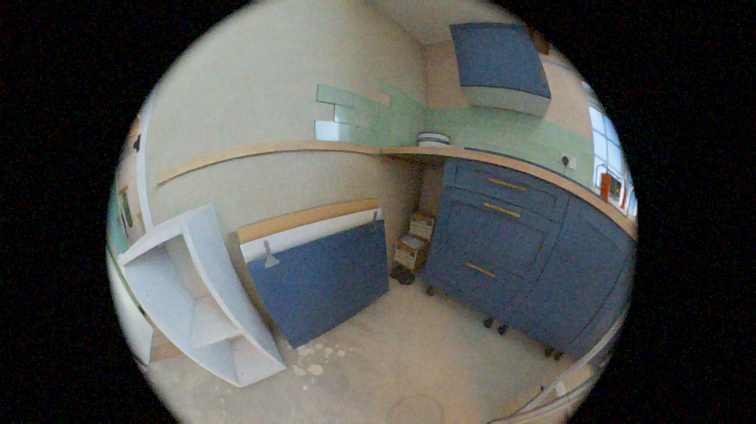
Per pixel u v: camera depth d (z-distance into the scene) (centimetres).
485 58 24.8
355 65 44.8
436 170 115.0
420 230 126.0
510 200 42.5
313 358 54.2
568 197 20.9
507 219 46.1
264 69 22.1
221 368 24.2
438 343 63.2
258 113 32.9
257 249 44.5
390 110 73.5
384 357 58.1
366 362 55.5
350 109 57.7
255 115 32.5
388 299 93.8
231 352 40.1
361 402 37.3
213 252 27.3
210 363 19.8
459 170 56.0
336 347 61.6
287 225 53.2
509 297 50.2
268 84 28.0
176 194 20.1
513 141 58.9
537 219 34.9
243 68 15.6
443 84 73.8
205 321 25.7
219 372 21.2
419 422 27.1
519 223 42.2
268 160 45.3
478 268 57.5
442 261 76.5
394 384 45.2
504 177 41.8
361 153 75.1
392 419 29.9
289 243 53.3
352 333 70.1
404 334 70.1
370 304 89.5
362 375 49.3
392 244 129.6
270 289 47.6
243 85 21.2
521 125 48.2
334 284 69.0
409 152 68.4
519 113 44.4
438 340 64.8
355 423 28.0
